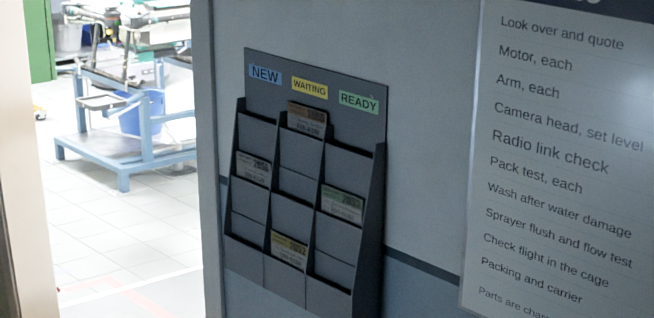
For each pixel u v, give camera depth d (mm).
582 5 1414
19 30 3087
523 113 1551
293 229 2030
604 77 1422
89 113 5731
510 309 1691
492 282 1705
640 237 1454
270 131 2030
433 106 1708
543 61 1494
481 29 1565
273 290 2108
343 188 1911
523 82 1534
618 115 1423
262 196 2078
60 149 5732
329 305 1976
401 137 1789
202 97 2199
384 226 1892
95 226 4885
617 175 1454
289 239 2046
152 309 4089
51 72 3348
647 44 1354
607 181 1470
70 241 4715
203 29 2123
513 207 1622
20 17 3074
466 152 1682
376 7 1741
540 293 1631
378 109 1806
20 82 3151
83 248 4643
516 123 1567
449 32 1633
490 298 1719
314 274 2017
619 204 1465
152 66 7103
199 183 2310
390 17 1723
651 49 1352
